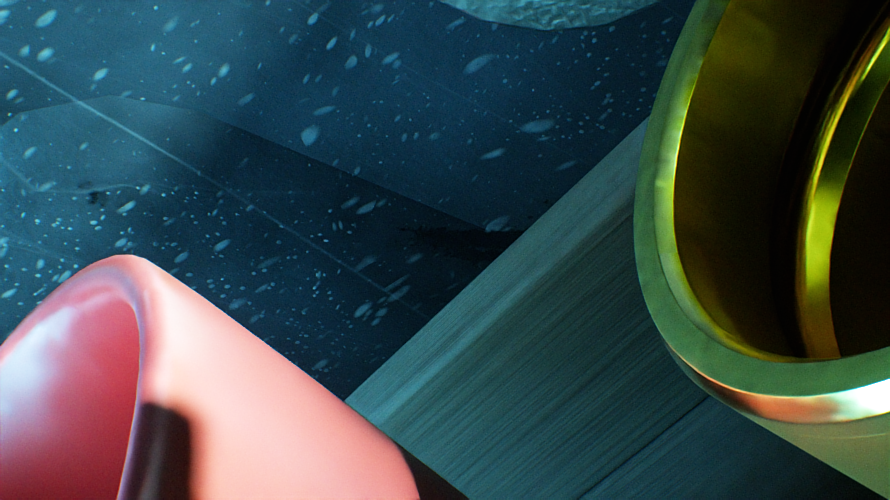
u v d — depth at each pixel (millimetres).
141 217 312
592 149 322
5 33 280
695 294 149
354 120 307
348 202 320
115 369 208
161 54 289
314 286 333
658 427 267
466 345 256
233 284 329
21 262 316
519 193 328
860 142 176
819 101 176
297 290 333
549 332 254
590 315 251
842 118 177
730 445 250
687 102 166
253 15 285
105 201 307
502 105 310
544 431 268
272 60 293
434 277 337
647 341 255
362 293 337
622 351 256
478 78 304
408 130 311
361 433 179
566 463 273
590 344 255
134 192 307
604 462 273
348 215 322
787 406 130
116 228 313
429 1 289
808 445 136
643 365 258
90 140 298
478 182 324
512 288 250
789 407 129
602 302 250
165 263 322
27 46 283
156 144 301
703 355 141
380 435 186
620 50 304
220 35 288
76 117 295
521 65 303
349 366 354
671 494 256
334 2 286
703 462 253
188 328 166
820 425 128
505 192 327
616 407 264
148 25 284
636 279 247
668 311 148
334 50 294
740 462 246
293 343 346
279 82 297
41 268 318
